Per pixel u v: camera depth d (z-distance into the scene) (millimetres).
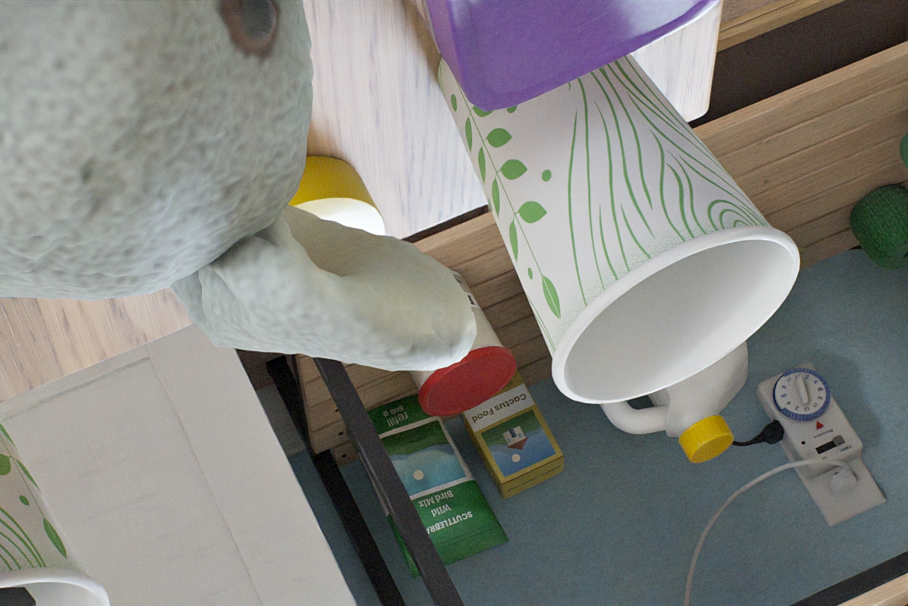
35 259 324
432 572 1876
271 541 1845
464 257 2075
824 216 2348
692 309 675
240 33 325
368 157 703
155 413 1916
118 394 1926
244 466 1880
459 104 667
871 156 2277
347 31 643
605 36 589
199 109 319
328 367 1976
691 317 675
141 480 1885
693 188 620
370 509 2350
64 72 306
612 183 621
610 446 2380
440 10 557
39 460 1897
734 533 2326
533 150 637
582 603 2291
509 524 2337
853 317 2451
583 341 668
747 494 2348
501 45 571
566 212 624
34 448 1902
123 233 324
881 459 2364
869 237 2334
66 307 697
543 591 2299
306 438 2304
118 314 713
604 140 629
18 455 635
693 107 768
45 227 317
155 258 335
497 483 2244
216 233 340
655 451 2375
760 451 2372
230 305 366
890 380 2411
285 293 352
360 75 664
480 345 2028
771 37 2277
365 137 693
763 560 2310
